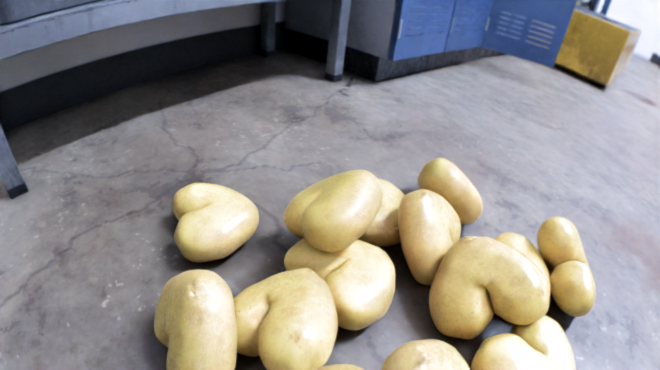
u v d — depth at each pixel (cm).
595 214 63.7
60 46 75.7
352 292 39.6
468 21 106.0
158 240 52.7
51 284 46.2
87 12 49.9
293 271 39.7
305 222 41.0
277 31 115.4
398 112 87.3
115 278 47.5
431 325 44.4
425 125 83.3
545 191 67.6
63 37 49.9
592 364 40.4
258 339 35.0
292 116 81.9
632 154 88.3
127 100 88.1
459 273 40.0
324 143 73.7
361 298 39.4
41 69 75.8
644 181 77.0
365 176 42.0
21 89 74.9
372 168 68.1
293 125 78.7
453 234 48.7
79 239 52.4
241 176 64.3
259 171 65.6
